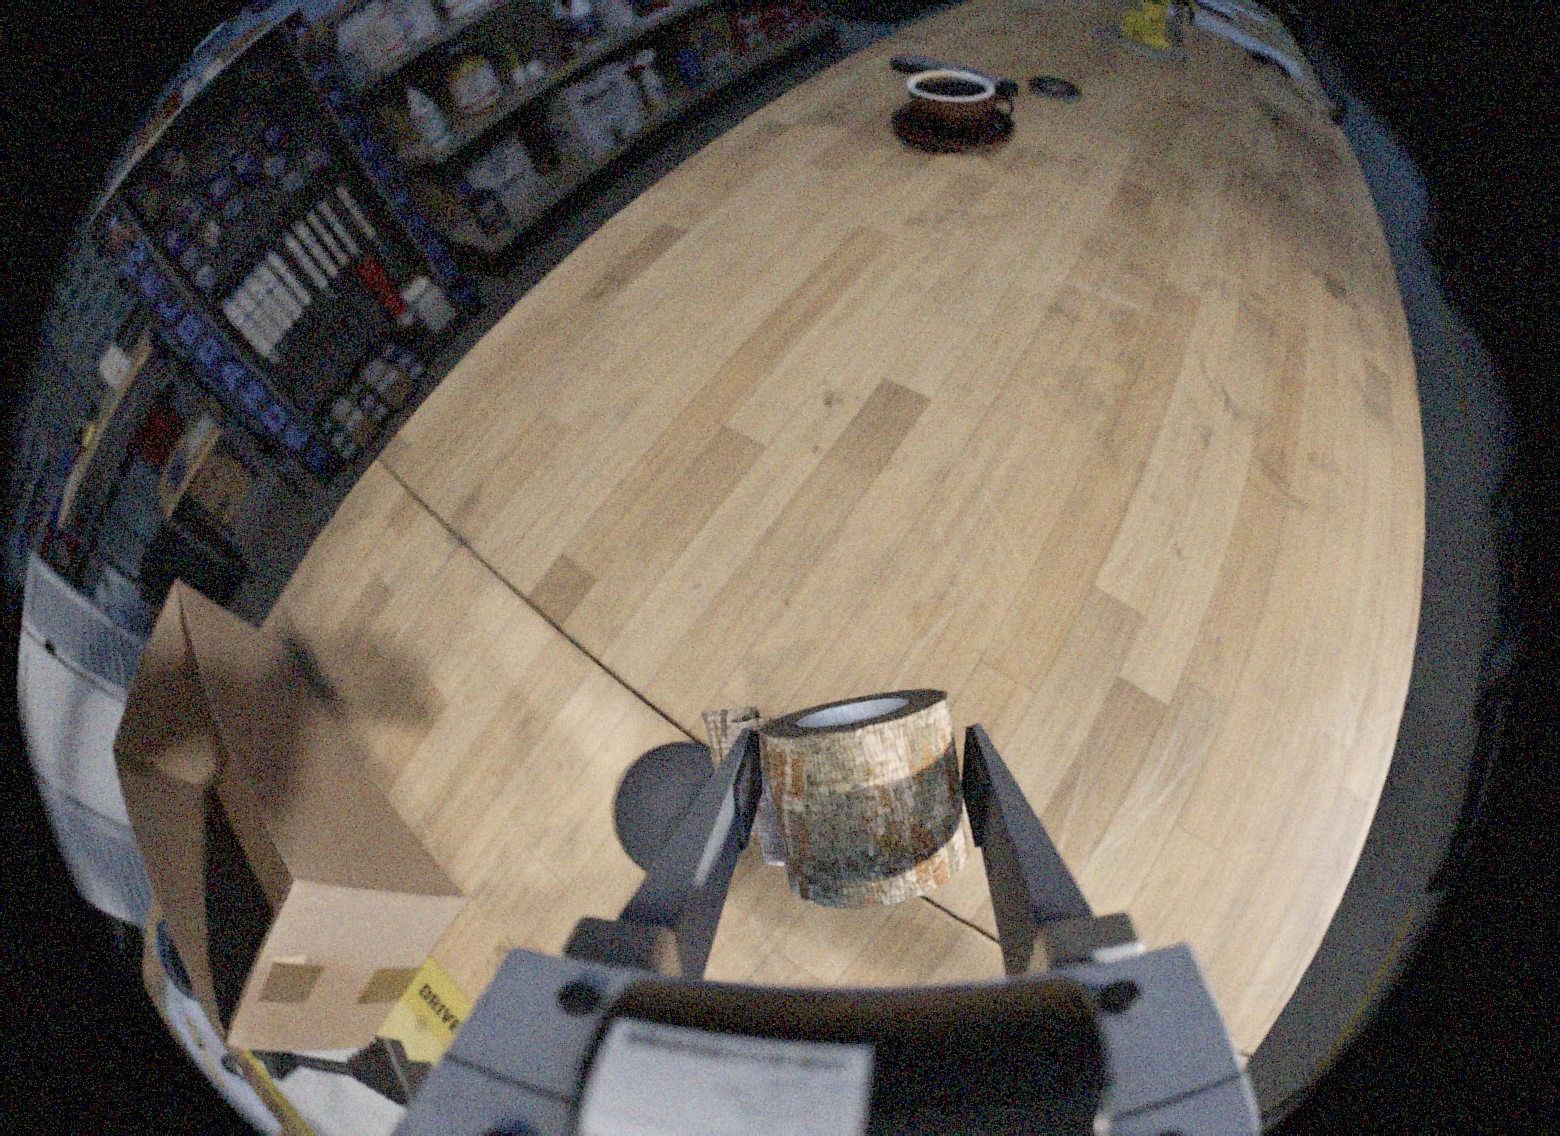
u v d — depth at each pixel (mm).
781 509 449
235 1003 223
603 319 584
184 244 1041
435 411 587
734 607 424
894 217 571
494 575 479
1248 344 428
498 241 1923
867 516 433
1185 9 667
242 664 368
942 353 482
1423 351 1157
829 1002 58
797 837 165
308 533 1744
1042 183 565
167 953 292
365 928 279
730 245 597
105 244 663
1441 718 760
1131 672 348
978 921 307
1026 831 121
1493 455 900
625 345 559
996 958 294
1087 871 304
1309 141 575
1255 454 386
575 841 374
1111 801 318
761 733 177
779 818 173
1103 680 351
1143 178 550
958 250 533
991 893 133
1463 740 689
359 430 1728
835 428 470
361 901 271
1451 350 1113
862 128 671
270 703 364
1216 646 339
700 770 378
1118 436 419
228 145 1019
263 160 1177
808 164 647
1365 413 371
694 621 426
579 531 477
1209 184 534
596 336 575
